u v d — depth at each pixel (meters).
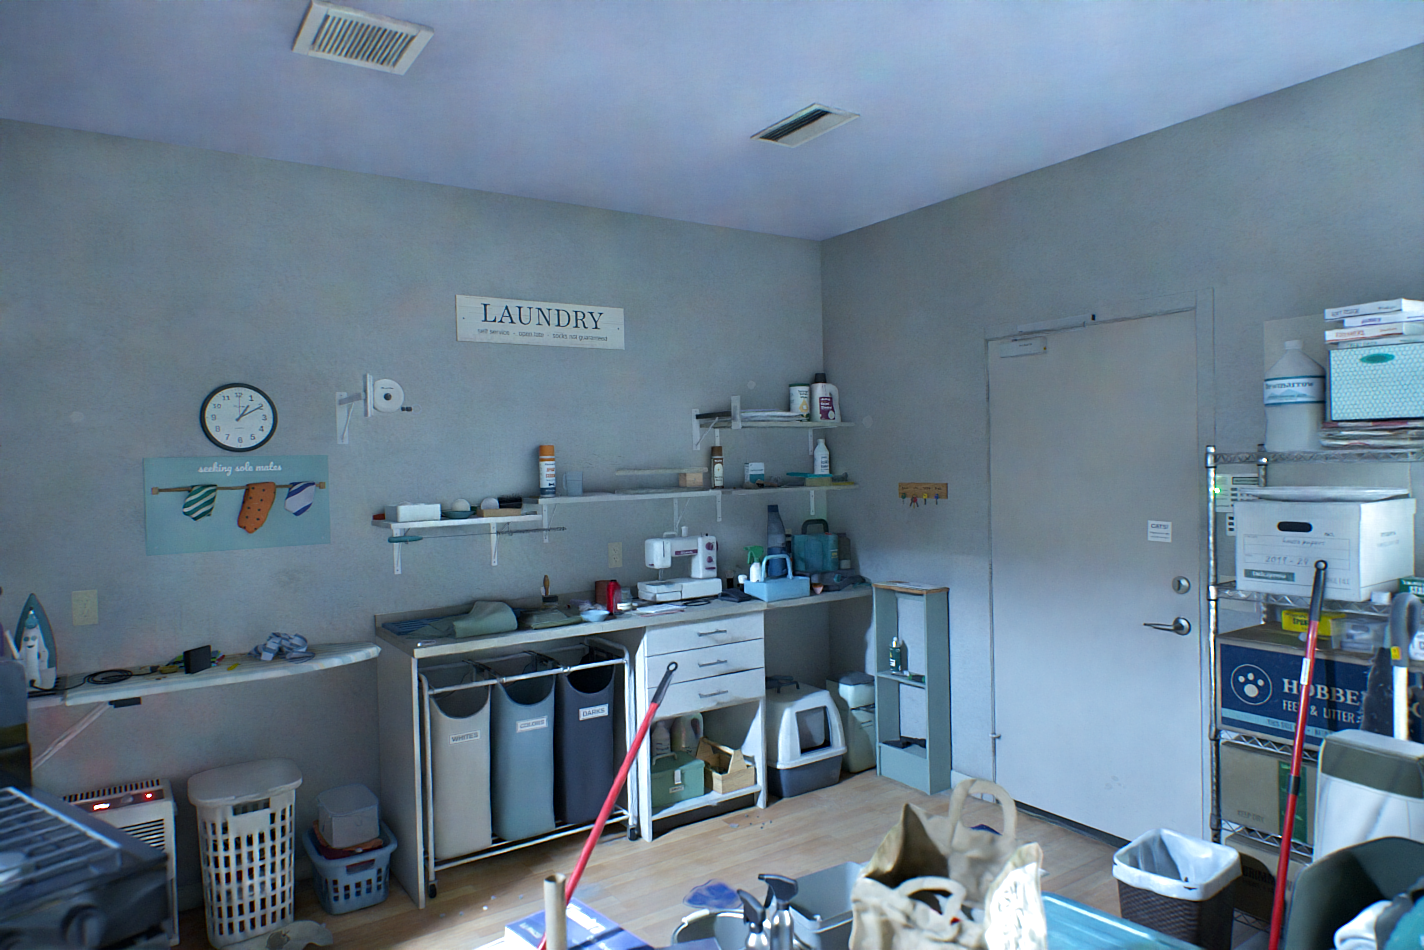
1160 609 3.329
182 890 3.185
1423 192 2.628
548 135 3.184
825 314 4.813
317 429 3.438
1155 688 3.355
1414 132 2.641
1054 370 3.668
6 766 1.850
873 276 4.506
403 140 3.197
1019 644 3.852
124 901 1.473
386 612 3.582
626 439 4.179
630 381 4.190
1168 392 3.278
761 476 4.514
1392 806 2.070
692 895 3.205
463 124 3.062
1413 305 2.426
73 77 2.627
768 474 4.639
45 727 2.977
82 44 2.428
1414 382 2.386
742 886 3.265
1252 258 3.023
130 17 2.291
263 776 3.030
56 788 2.993
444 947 2.900
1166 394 3.285
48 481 2.979
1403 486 2.678
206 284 3.231
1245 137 3.029
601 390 4.107
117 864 1.476
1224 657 2.749
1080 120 3.167
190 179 3.203
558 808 3.665
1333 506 2.479
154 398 3.144
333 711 3.473
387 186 3.579
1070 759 3.664
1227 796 2.765
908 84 2.824
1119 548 3.457
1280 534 2.596
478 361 3.787
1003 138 3.328
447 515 3.471
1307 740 2.563
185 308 3.195
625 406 4.176
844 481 4.731
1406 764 2.060
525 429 3.904
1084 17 2.417
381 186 3.567
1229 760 2.757
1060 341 3.641
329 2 2.242
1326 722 2.521
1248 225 3.030
